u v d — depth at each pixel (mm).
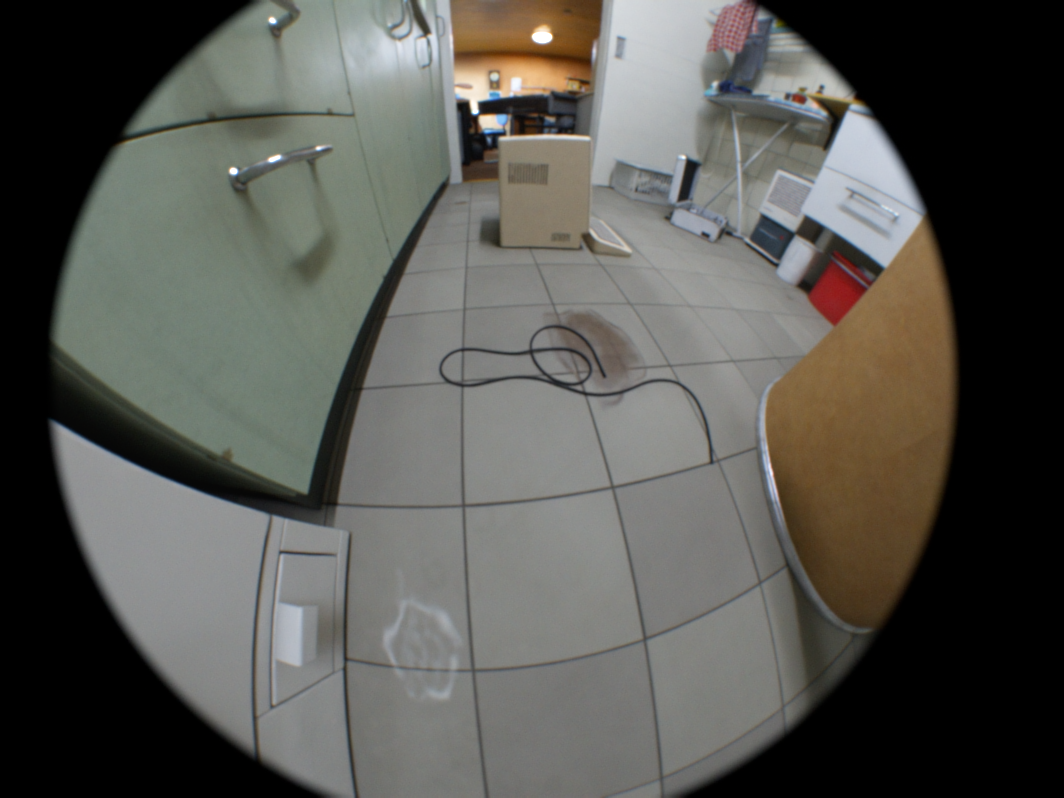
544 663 179
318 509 275
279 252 173
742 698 103
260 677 70
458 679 166
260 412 156
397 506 292
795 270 712
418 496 300
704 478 299
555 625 205
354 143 269
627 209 1145
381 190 396
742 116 815
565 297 563
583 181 556
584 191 580
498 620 210
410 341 476
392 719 127
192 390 96
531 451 339
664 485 299
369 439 348
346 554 233
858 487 127
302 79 127
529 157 511
